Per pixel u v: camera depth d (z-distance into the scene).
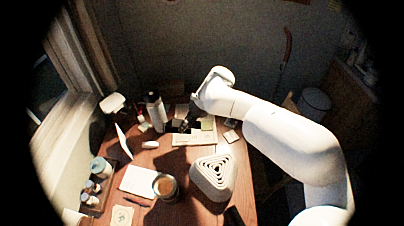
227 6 0.983
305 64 1.293
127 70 1.238
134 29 1.096
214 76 0.420
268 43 1.178
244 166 0.697
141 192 0.610
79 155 0.681
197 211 0.567
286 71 1.366
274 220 1.089
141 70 1.386
